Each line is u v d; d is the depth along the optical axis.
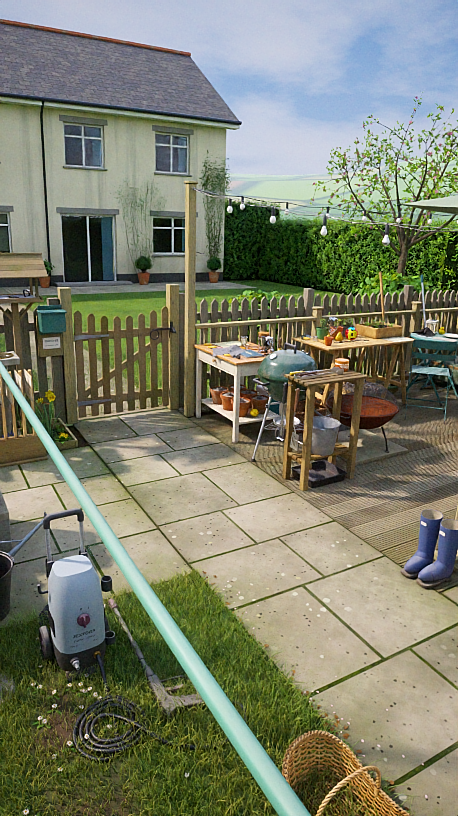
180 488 3.919
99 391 6.119
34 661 2.279
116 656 2.297
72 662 2.188
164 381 5.469
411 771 1.874
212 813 1.686
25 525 3.375
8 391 4.122
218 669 2.291
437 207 5.357
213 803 1.752
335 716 2.088
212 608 2.677
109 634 2.383
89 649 2.223
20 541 2.933
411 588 2.874
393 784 1.827
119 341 5.126
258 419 4.847
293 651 2.421
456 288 8.259
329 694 2.195
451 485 4.078
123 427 5.068
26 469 4.145
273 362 4.188
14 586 2.800
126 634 2.458
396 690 2.219
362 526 3.479
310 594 2.811
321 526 3.465
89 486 3.908
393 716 2.096
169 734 1.996
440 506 3.761
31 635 2.464
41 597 2.725
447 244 8.298
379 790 1.690
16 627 2.480
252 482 4.043
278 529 3.418
